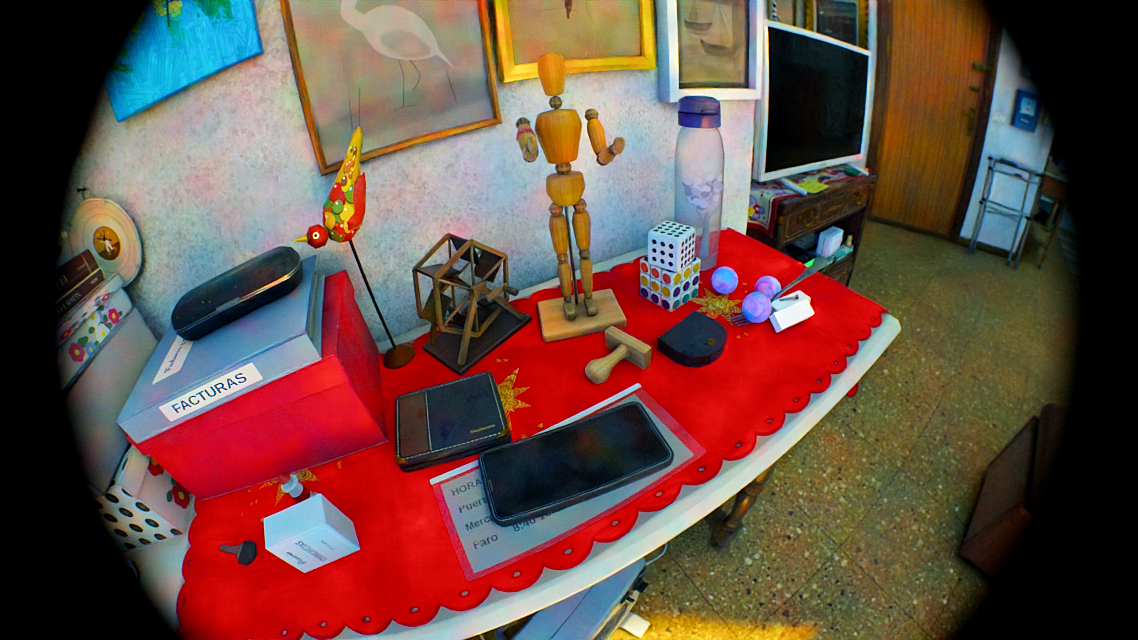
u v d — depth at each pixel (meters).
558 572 0.226
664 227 0.437
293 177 0.343
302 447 0.290
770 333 0.405
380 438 0.328
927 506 0.737
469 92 0.392
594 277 0.548
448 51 0.353
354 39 0.297
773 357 0.373
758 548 0.824
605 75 0.460
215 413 0.228
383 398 0.386
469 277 0.515
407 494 0.285
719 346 0.376
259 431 0.260
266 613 0.174
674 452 0.299
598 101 0.475
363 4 0.280
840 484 0.913
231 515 0.246
